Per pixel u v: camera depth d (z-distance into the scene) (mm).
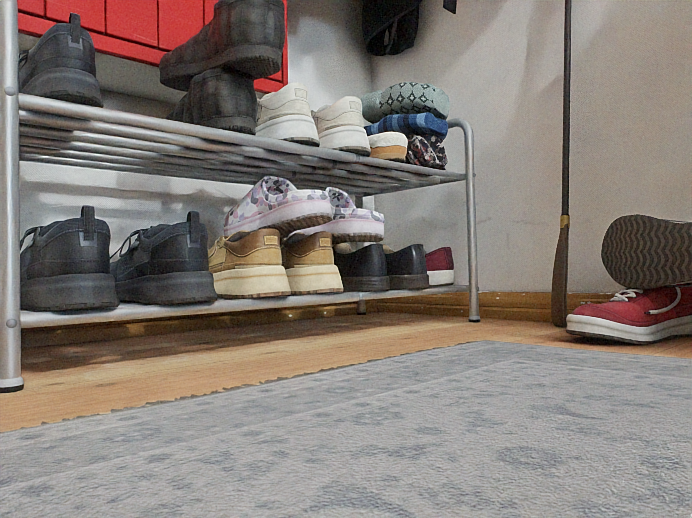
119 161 859
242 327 1090
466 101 1219
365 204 1414
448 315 1239
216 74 735
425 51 1307
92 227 591
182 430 365
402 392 469
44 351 809
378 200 1424
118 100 984
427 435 342
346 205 954
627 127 965
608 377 510
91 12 785
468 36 1215
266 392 482
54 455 320
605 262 859
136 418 400
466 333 905
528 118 1107
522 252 1117
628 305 758
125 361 698
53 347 853
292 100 819
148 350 793
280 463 298
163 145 786
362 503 246
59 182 912
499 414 387
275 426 370
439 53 1276
